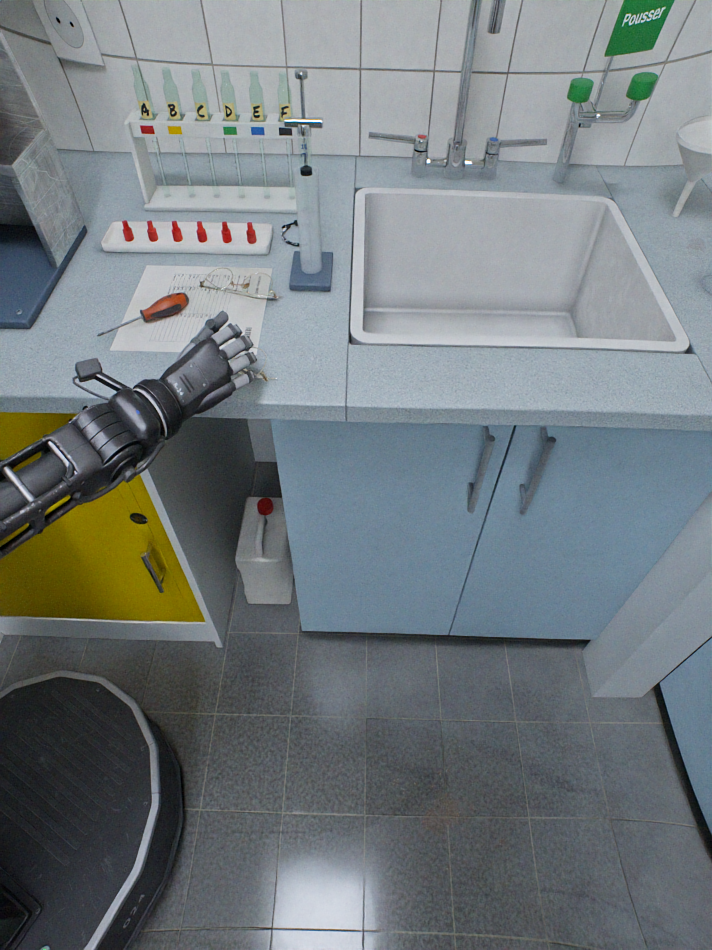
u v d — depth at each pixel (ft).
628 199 3.467
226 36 3.266
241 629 4.885
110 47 3.344
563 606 4.086
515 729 4.418
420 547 3.537
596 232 3.565
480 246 3.681
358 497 3.154
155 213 3.267
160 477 3.201
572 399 2.378
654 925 3.730
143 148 3.170
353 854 3.903
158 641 4.814
